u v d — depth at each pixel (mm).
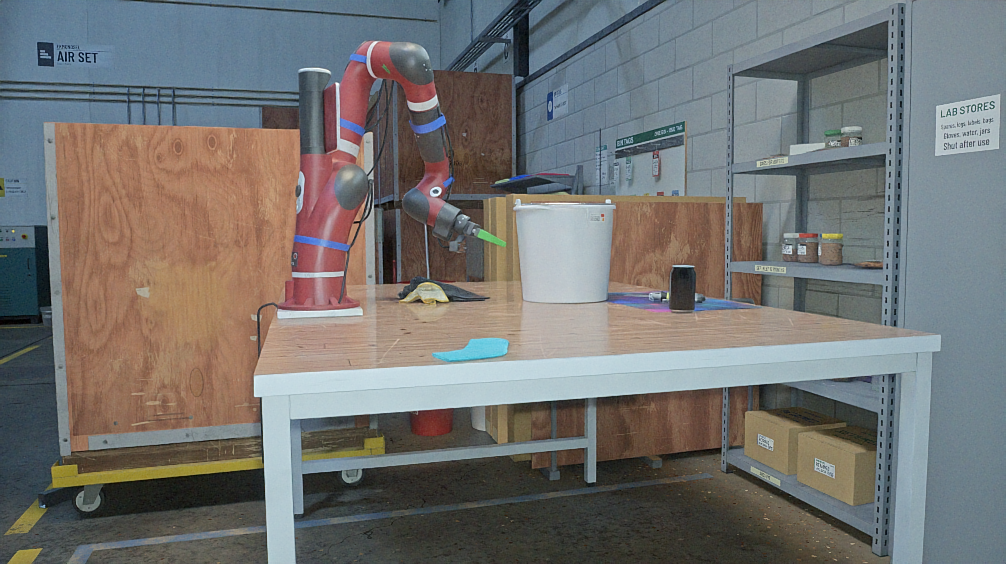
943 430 2147
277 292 2931
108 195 2704
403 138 6897
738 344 1327
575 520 2790
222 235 2848
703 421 3537
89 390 2725
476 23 8921
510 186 6814
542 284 2102
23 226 8735
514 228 3307
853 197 3077
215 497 3038
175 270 2799
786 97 3470
